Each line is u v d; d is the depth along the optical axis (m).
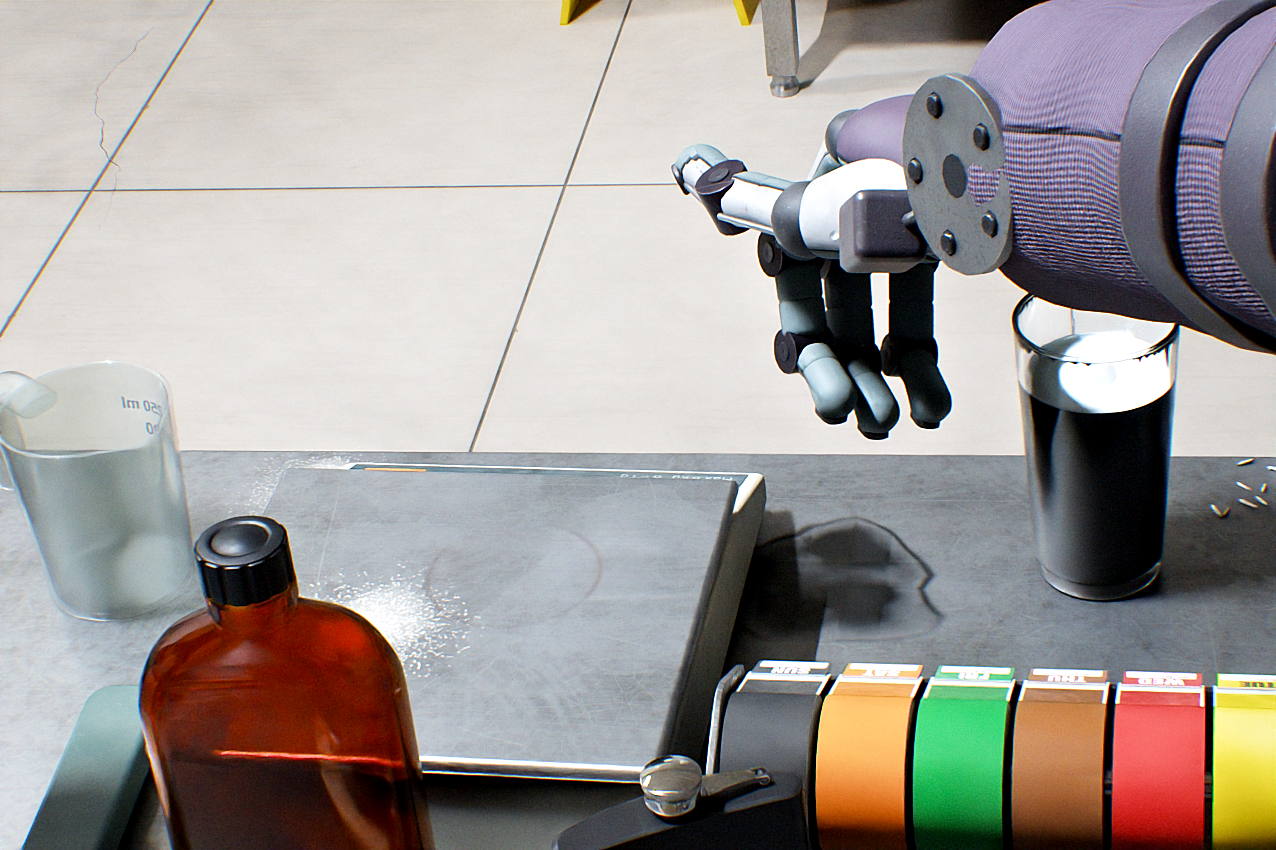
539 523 1.223
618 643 1.148
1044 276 0.635
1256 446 2.881
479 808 1.112
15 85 3.872
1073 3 0.641
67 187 3.606
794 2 3.577
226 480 1.401
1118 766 1.065
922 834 1.084
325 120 3.694
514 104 3.680
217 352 3.231
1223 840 1.061
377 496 1.253
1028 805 1.070
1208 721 1.132
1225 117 0.559
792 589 1.281
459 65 3.792
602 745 1.095
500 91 3.715
